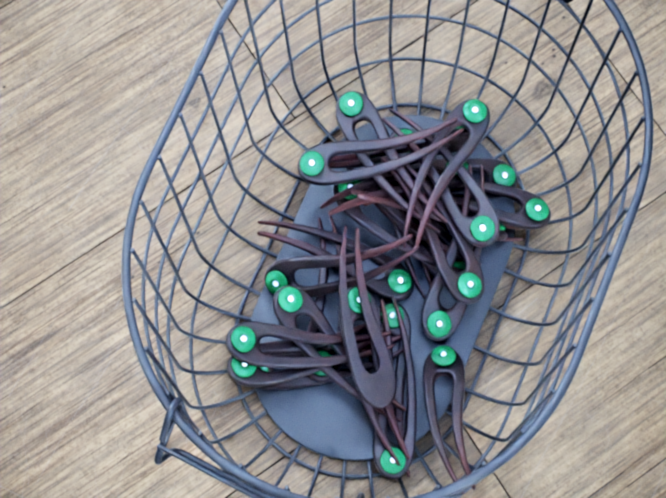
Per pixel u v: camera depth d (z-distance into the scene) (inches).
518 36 53.84
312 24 53.99
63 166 52.25
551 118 52.82
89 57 53.58
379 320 48.86
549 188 51.98
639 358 50.05
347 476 48.66
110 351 50.13
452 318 49.40
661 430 49.28
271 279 49.87
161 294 50.77
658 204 51.79
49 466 48.91
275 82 53.26
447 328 49.19
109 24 53.99
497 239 50.91
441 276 48.73
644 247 51.29
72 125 52.74
